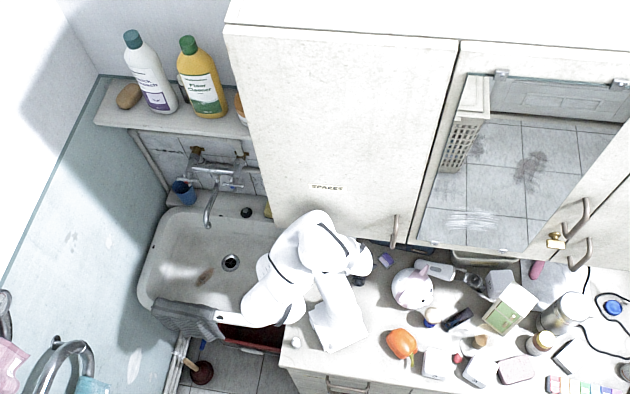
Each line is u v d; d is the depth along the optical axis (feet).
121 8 3.826
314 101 2.423
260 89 2.412
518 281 5.086
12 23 3.446
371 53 2.092
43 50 3.793
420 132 2.500
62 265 4.331
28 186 3.796
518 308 4.274
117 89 4.520
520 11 2.074
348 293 4.208
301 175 3.060
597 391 4.454
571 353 4.603
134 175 5.456
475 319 4.923
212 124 4.254
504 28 2.030
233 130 4.208
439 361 4.539
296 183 3.158
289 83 2.339
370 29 2.074
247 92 2.448
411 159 2.718
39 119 3.838
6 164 3.539
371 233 3.618
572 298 4.274
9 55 3.452
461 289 5.081
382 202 3.189
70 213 4.369
